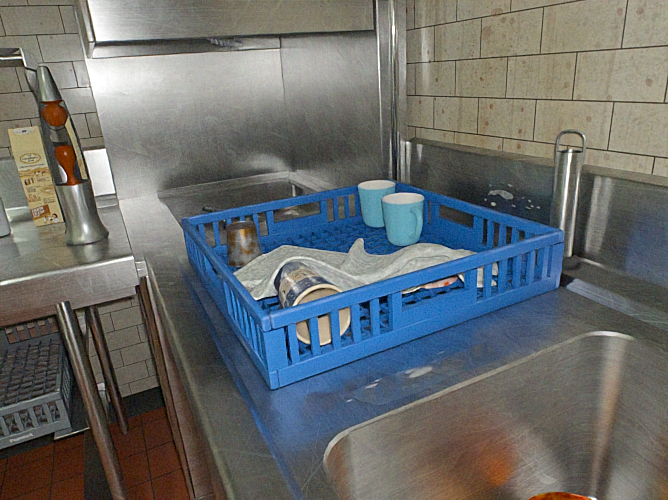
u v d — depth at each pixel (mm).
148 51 1483
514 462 654
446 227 991
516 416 630
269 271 890
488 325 689
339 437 505
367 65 1183
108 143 1529
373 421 524
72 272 978
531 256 730
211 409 527
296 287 648
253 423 501
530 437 656
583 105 797
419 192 1048
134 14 901
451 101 1086
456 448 594
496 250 690
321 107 1471
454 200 950
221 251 1015
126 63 1485
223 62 1607
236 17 979
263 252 998
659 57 677
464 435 595
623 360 651
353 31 1099
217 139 1673
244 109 1683
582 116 803
